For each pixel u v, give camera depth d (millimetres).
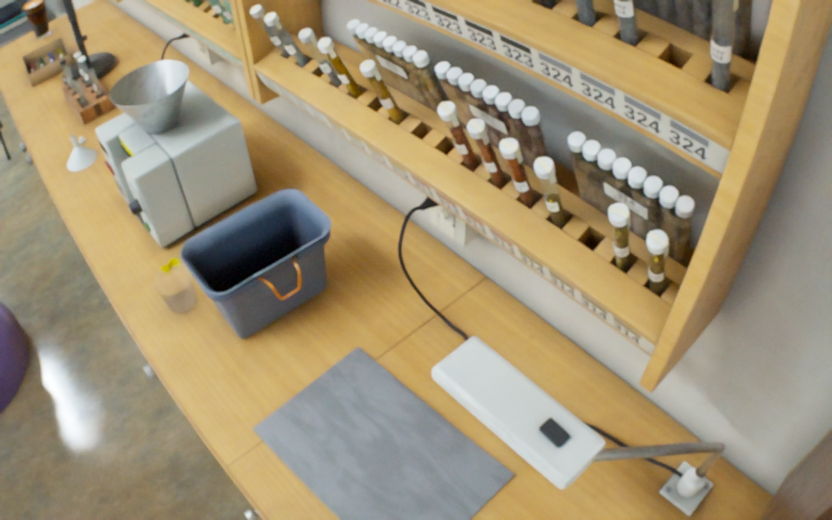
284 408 866
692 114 408
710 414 760
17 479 1674
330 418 854
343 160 1205
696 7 417
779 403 648
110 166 1106
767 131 377
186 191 1054
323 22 967
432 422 844
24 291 2239
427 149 743
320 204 1157
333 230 1109
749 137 376
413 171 734
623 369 866
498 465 795
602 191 612
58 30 1861
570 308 894
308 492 780
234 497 1674
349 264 1053
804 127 472
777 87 341
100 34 1780
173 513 1632
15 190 2700
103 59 1598
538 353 917
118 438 1800
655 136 457
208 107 1091
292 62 901
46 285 2258
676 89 422
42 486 1665
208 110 1084
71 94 1445
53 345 2053
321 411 862
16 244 2432
